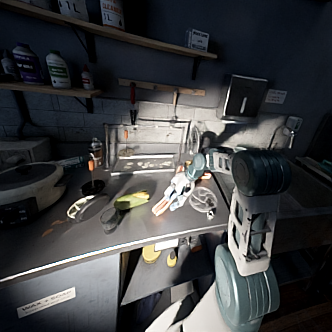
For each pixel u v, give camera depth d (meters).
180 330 0.339
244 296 0.309
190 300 0.434
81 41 0.706
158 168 0.948
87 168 0.874
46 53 0.768
